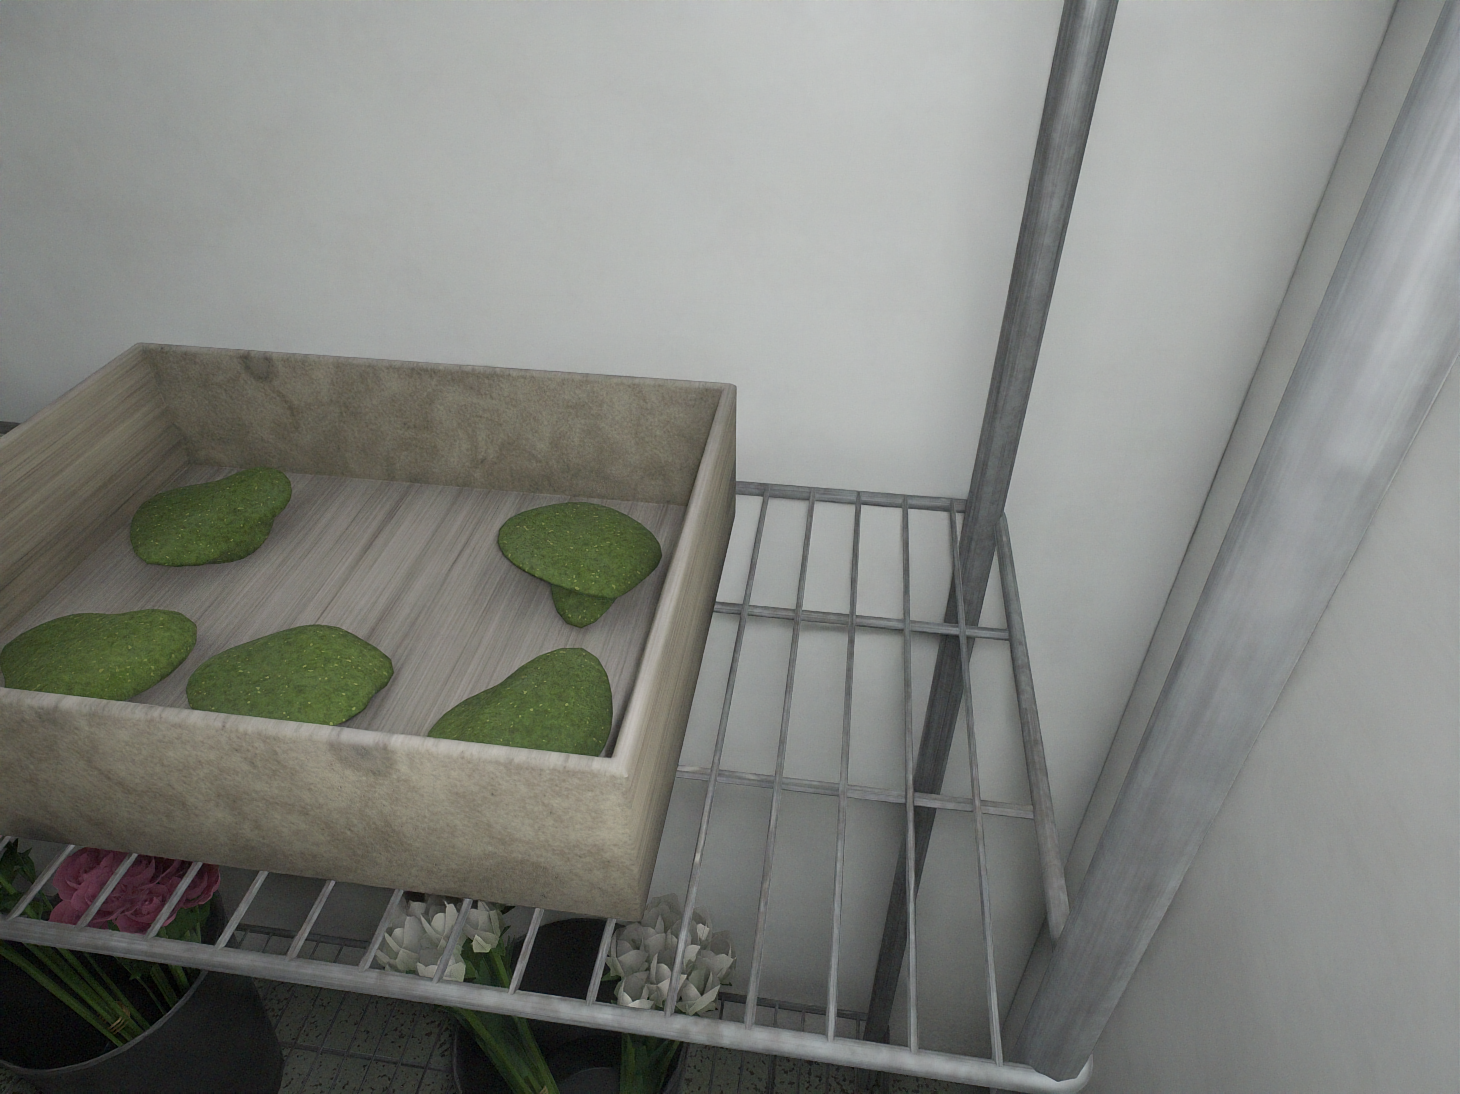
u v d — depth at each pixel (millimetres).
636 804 361
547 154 566
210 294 659
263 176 600
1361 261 168
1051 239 510
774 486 661
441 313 642
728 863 990
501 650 519
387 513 621
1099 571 694
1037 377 608
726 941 726
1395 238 162
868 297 591
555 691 458
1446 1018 366
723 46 516
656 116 543
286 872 416
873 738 839
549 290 620
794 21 504
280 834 397
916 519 689
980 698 790
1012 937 998
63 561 564
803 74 519
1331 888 453
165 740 367
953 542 610
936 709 744
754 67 520
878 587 733
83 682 465
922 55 505
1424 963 381
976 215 551
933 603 735
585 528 562
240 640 525
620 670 507
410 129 568
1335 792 457
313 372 604
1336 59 479
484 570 574
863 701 813
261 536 584
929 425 640
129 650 480
